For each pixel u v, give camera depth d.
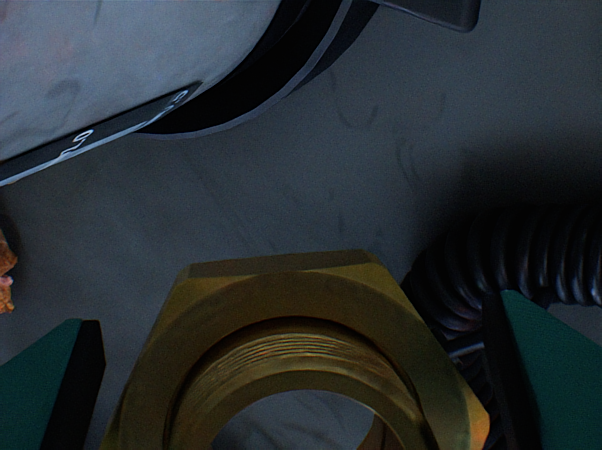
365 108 0.360
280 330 0.136
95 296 0.449
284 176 0.384
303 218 0.385
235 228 0.401
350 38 0.345
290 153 0.380
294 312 0.140
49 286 0.461
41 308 0.468
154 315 0.435
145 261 0.429
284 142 0.380
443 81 0.344
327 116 0.368
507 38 0.329
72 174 0.434
